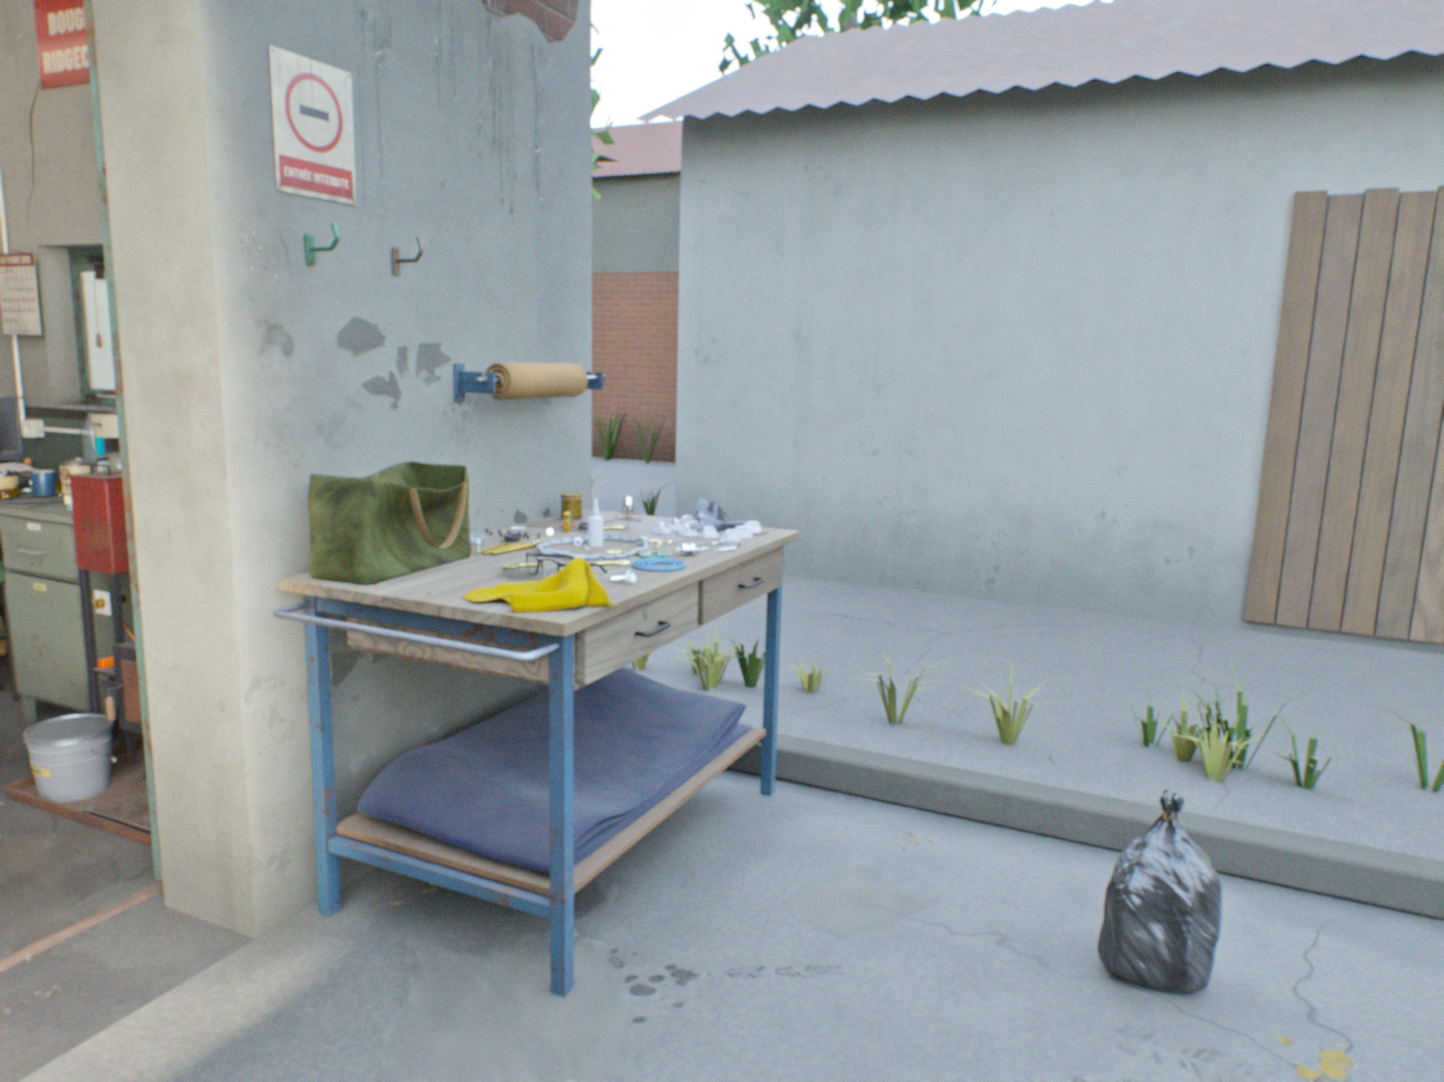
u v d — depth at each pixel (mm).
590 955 2211
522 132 2806
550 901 2041
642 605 2161
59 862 2551
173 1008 2001
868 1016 2027
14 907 2344
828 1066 1881
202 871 2288
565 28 2935
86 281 3959
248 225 2046
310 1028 1952
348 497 2131
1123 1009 2069
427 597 2046
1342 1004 2102
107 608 3006
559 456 3124
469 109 2603
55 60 3656
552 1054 1895
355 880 2499
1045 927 2364
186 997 2035
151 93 1986
